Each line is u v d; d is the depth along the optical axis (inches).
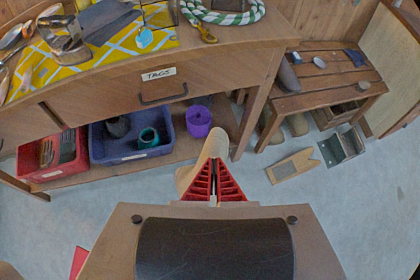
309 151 47.67
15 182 31.24
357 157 50.35
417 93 30.58
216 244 2.75
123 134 41.64
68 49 14.88
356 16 37.03
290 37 18.16
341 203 45.06
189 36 17.60
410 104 33.66
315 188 46.90
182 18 18.85
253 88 27.89
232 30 18.12
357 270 36.91
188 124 39.64
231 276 2.45
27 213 41.35
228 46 17.63
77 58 15.67
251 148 51.10
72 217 42.47
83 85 16.57
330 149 51.07
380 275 34.93
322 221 43.38
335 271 2.62
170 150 39.30
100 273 2.74
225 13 19.38
